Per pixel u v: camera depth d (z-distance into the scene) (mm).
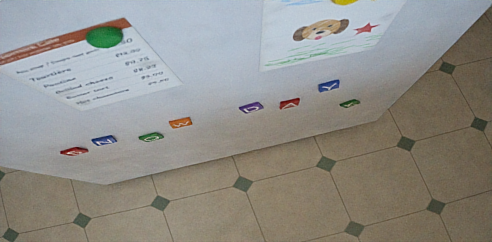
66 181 1174
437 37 551
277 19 390
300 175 1139
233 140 922
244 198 1129
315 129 1032
